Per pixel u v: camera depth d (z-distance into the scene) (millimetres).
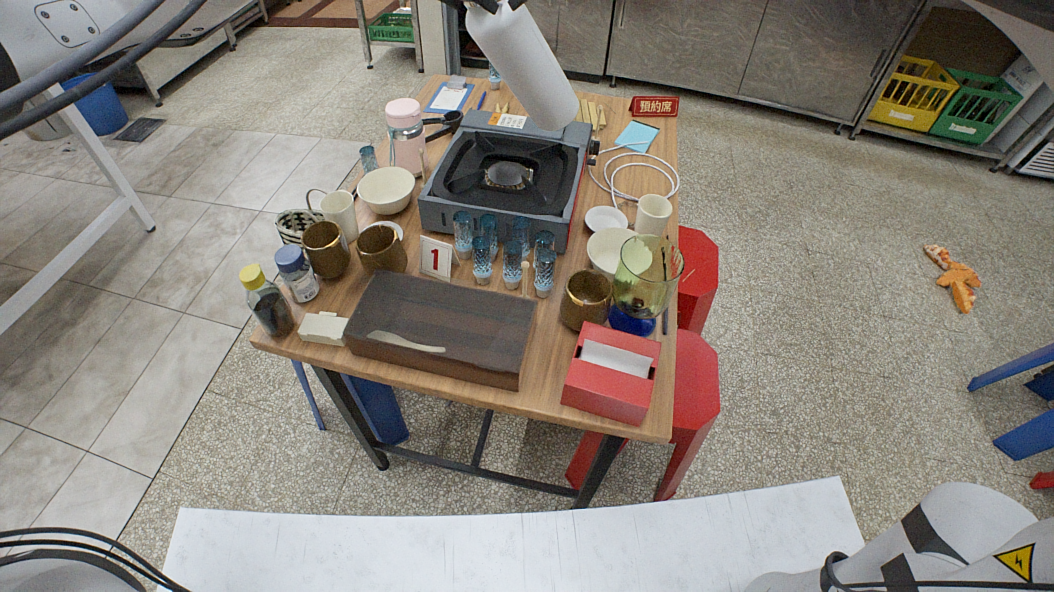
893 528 442
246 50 3214
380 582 668
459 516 738
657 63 2572
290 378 1539
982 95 2243
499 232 869
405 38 2753
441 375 727
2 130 142
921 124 2448
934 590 328
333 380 945
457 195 857
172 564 658
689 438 1003
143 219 1905
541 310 809
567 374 663
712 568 685
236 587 646
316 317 762
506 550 707
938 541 368
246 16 3327
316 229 819
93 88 158
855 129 2529
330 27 3426
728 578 674
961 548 359
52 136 2478
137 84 2616
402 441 1415
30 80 147
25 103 2309
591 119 1169
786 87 2479
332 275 818
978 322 1735
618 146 1104
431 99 1235
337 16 3583
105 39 162
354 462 1371
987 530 363
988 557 308
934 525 390
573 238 916
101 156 1641
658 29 2420
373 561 687
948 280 1818
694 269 1252
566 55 2678
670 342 773
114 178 1718
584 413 694
